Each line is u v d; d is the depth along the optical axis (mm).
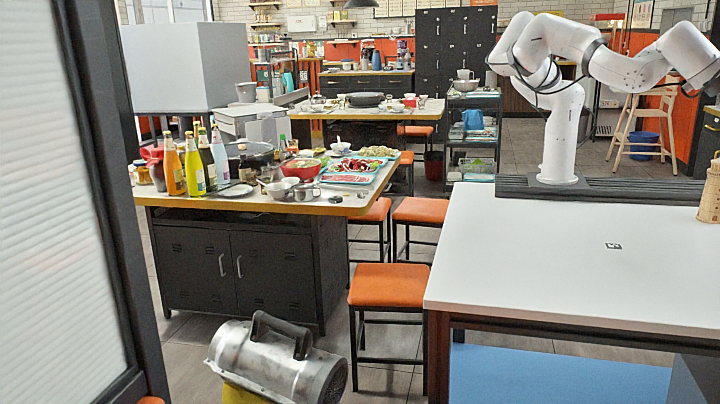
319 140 6820
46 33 575
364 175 2302
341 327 2488
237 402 1816
